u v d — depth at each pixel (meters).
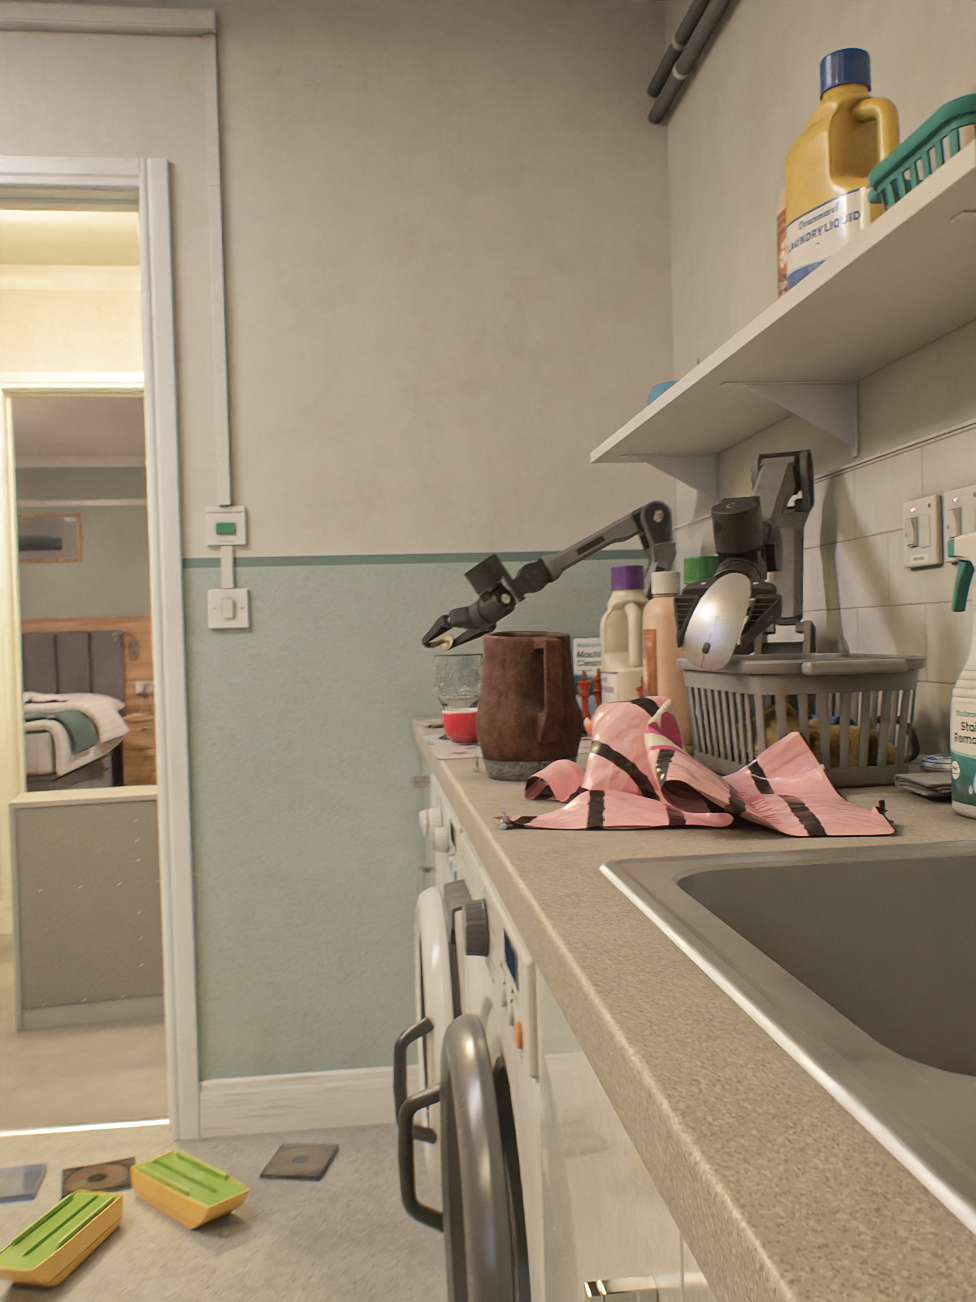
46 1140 2.481
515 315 2.544
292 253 2.483
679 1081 0.439
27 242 3.982
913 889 0.847
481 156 2.530
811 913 0.836
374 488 2.512
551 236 2.552
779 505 1.557
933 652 1.430
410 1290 1.871
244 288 2.471
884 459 1.547
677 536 2.563
